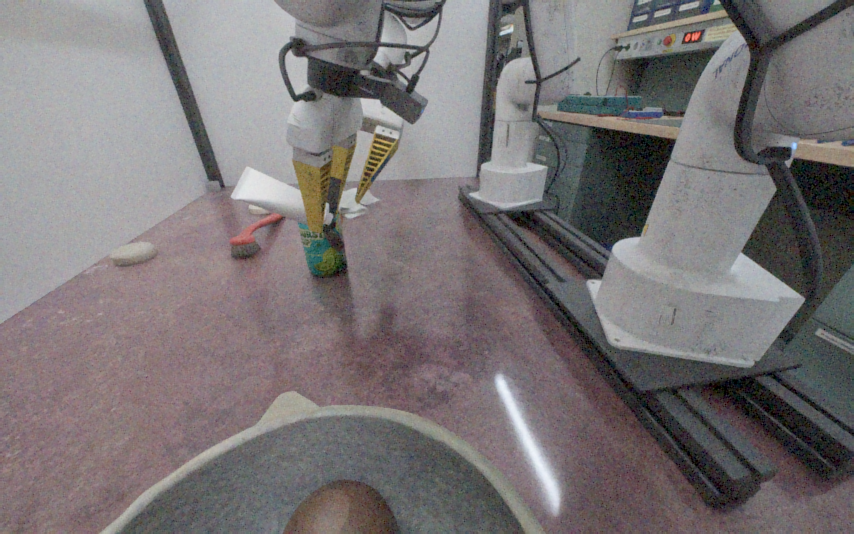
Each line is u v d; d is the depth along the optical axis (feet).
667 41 5.299
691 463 0.819
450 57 3.078
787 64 0.508
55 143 1.675
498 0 2.847
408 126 3.326
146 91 2.394
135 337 1.300
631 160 5.948
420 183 3.449
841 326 2.684
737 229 0.864
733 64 0.704
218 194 3.059
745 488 0.750
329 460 0.611
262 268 1.803
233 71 2.838
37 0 1.646
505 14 28.811
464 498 0.555
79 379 1.111
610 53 6.828
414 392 1.070
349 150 1.400
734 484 0.721
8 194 1.442
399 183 3.446
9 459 0.871
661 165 6.134
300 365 1.172
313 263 1.675
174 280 1.687
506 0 27.061
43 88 1.638
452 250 2.016
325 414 0.516
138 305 1.491
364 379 1.117
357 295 1.571
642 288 0.993
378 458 0.617
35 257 1.531
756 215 0.851
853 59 0.460
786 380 0.957
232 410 1.007
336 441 0.599
